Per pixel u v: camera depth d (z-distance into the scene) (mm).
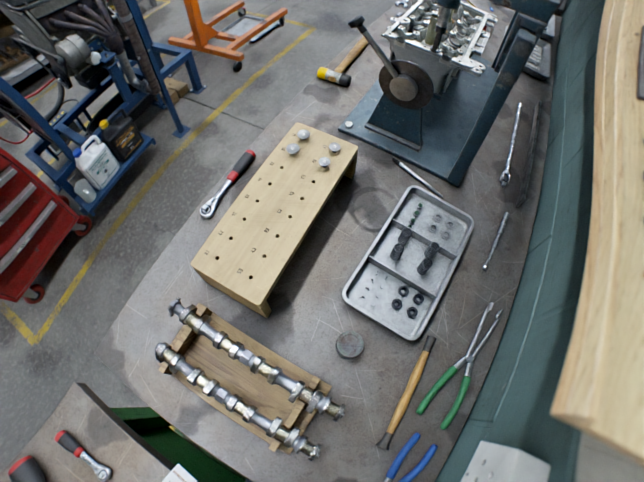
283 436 491
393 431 528
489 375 582
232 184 764
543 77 971
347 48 1003
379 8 2769
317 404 515
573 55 881
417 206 733
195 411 552
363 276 670
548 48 1067
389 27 680
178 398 561
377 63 969
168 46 1932
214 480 747
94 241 1680
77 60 1226
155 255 1650
